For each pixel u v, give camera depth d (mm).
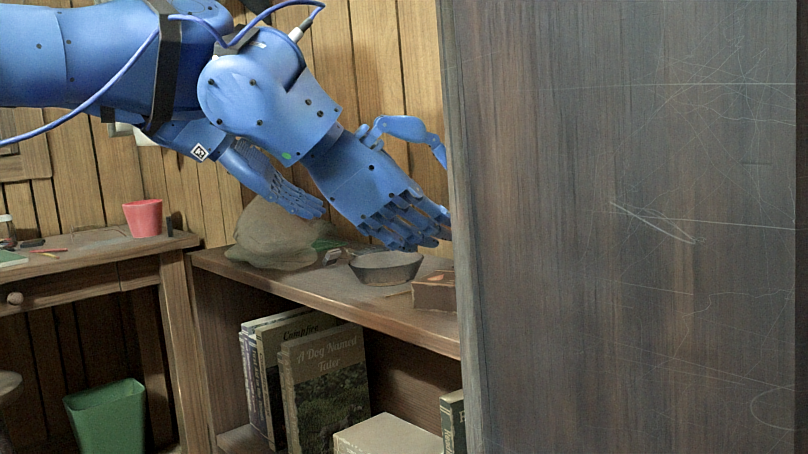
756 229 305
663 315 349
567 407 412
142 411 2094
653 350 358
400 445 1041
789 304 299
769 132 293
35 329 2145
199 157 1005
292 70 646
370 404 1359
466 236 465
